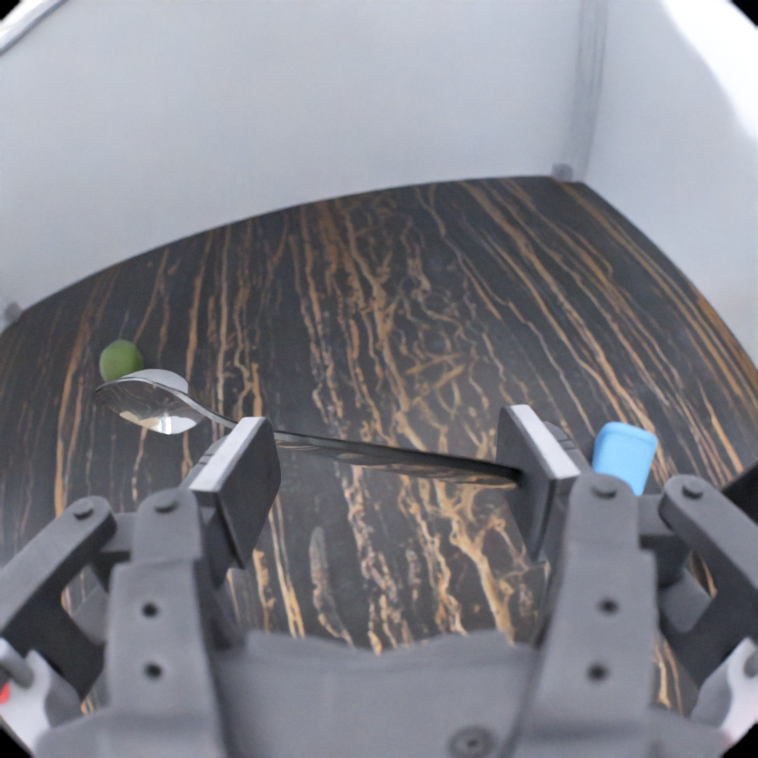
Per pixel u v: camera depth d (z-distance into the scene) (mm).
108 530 55
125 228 609
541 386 418
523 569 301
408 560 318
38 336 551
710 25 160
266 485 95
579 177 740
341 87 531
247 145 574
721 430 352
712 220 426
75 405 442
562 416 393
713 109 300
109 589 54
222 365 466
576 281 525
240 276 573
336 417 412
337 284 541
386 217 646
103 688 213
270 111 535
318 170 654
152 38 342
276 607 294
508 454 92
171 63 398
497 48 500
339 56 481
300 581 309
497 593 291
